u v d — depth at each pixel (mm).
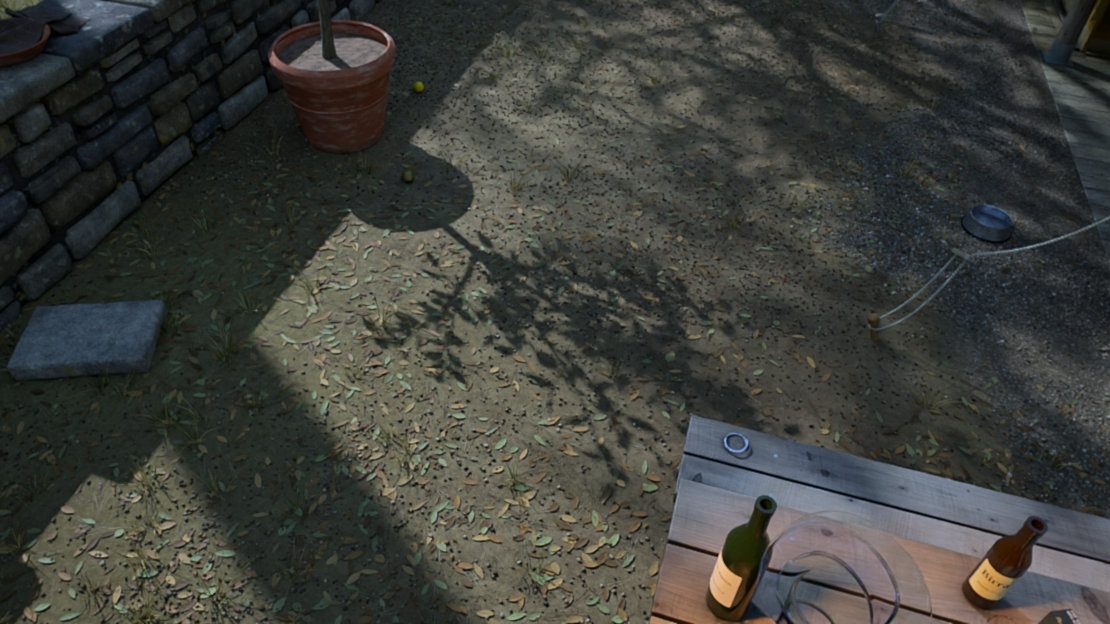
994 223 3416
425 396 2641
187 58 3401
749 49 4610
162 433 2500
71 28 2907
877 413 2641
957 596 1380
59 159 2909
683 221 3386
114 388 2576
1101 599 1381
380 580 2161
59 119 2868
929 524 1830
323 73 3319
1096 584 1729
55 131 2854
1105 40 4641
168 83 3365
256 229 3263
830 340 2881
